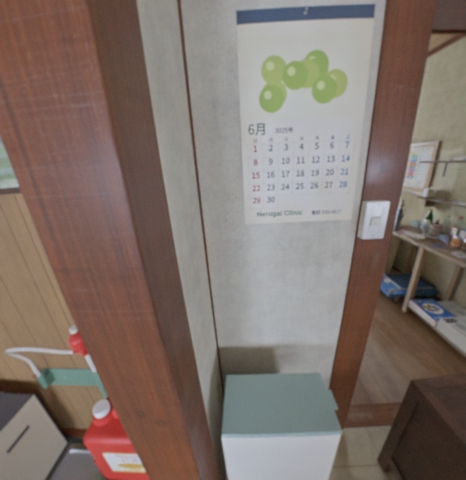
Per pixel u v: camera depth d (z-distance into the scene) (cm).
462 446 54.9
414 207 223.3
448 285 186.6
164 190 34.5
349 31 48.7
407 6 46.3
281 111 55.3
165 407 37.0
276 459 57.9
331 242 69.4
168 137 39.4
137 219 25.3
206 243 70.2
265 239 69.4
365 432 105.5
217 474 68.9
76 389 100.1
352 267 71.8
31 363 86.6
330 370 91.5
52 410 107.5
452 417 60.9
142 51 27.6
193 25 49.2
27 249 72.2
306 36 49.3
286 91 53.6
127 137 23.6
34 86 19.3
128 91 23.9
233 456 57.6
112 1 20.7
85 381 96.5
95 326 30.2
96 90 19.5
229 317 81.3
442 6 48.4
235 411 59.1
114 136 21.1
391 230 66.7
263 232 68.5
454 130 173.3
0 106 20.0
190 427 42.1
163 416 38.0
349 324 80.9
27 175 22.5
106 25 19.8
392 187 61.8
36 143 21.2
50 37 17.9
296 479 62.5
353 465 93.5
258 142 58.1
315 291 76.4
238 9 47.9
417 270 172.9
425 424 68.3
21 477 81.2
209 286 75.4
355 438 103.4
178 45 47.5
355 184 61.7
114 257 26.0
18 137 21.0
